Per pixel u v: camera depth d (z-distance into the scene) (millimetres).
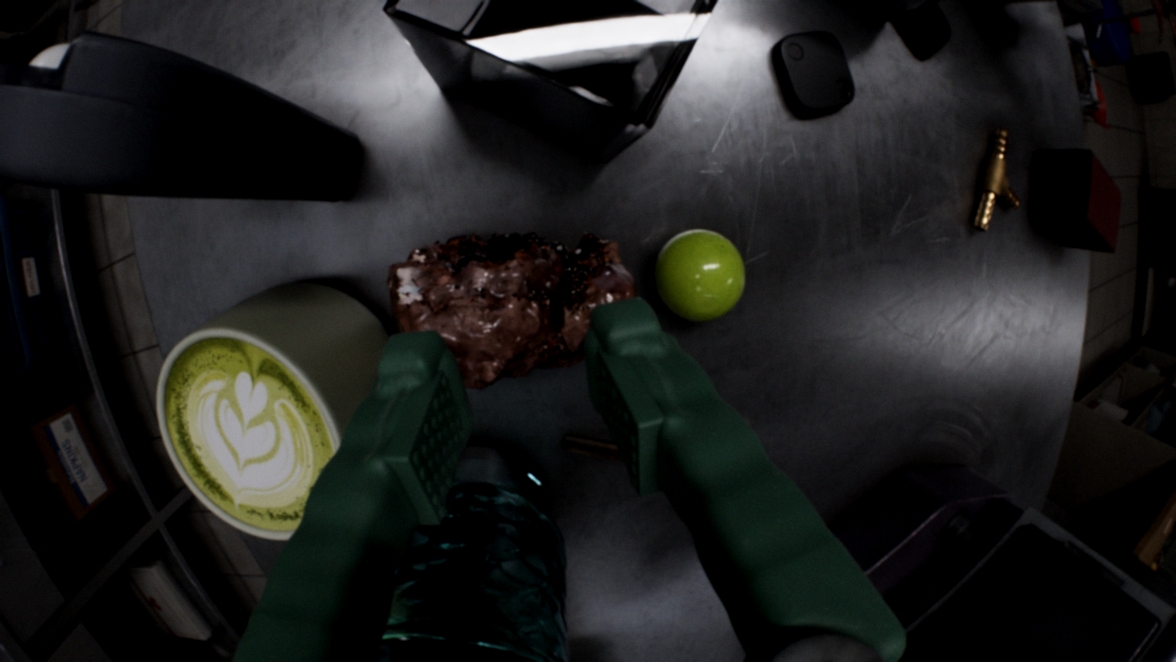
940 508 196
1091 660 78
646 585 236
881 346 216
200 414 119
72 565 785
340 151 146
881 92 184
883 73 182
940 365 225
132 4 127
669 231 190
